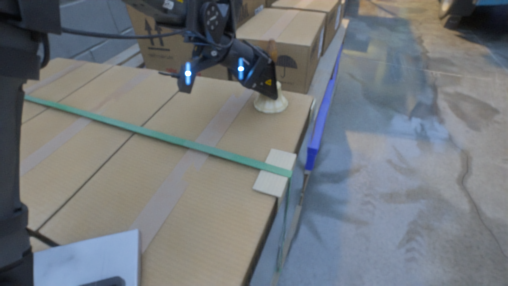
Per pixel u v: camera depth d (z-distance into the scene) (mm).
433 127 1456
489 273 848
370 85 1837
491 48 2281
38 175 451
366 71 2002
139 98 637
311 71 821
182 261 327
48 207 395
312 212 1086
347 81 1887
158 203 396
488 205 1045
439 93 1734
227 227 362
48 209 392
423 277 846
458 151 1297
